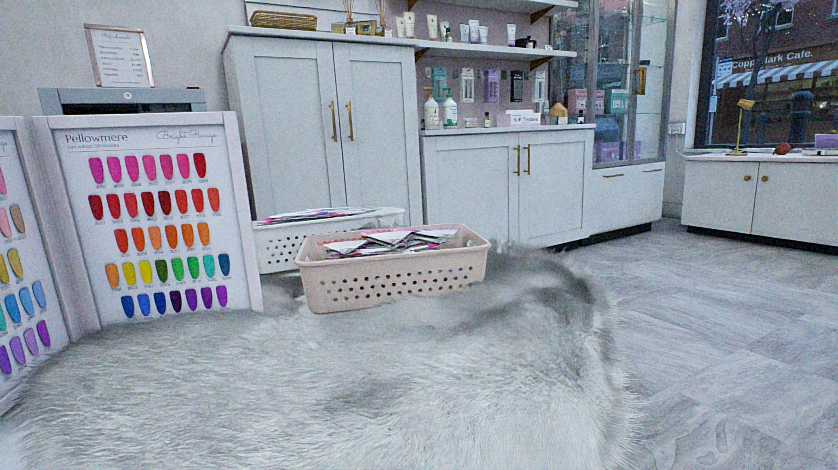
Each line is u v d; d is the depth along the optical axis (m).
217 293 0.589
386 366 0.413
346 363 0.424
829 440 1.019
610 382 0.474
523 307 0.527
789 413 1.120
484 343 0.439
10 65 1.596
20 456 0.374
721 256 2.485
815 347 1.439
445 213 2.179
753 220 2.675
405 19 2.104
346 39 1.760
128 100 1.315
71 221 0.522
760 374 1.301
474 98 2.584
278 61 1.680
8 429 0.412
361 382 0.392
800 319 1.647
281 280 0.744
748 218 2.697
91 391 0.407
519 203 2.404
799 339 1.497
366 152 1.924
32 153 0.491
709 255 2.516
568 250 2.775
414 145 2.028
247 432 0.342
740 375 1.301
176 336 0.531
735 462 0.968
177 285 0.575
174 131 0.529
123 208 0.537
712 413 1.136
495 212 2.340
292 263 0.839
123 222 0.541
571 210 2.635
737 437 1.044
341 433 0.324
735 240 2.811
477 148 2.208
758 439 1.034
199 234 0.564
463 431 0.331
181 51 1.850
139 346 0.504
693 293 1.957
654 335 1.580
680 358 1.414
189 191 0.550
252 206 1.799
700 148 3.469
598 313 0.569
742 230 2.737
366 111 1.891
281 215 0.884
